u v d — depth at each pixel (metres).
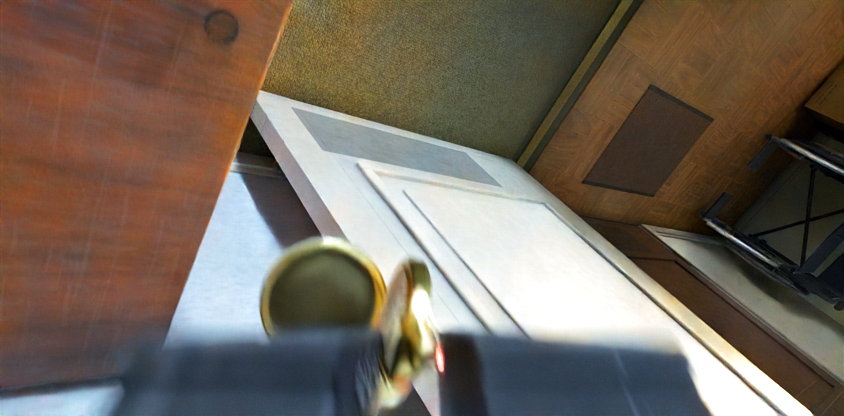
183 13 0.310
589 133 1.595
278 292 0.174
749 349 1.511
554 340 0.061
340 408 0.059
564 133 1.523
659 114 1.743
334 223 0.648
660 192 2.180
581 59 1.356
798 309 2.442
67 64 0.295
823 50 2.149
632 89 1.568
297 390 0.055
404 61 1.053
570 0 1.193
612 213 2.056
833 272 2.486
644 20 1.386
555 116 1.440
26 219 0.338
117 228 0.376
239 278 0.692
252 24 0.336
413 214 0.782
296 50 0.914
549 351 0.059
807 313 2.467
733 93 1.953
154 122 0.342
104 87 0.313
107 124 0.327
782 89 2.178
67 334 0.412
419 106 1.152
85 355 0.435
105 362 0.451
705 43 1.623
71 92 0.305
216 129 0.369
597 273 0.949
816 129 2.763
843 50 2.264
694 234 2.732
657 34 1.458
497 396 0.055
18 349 0.396
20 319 0.381
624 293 0.928
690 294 1.705
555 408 0.054
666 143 1.908
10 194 0.323
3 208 0.326
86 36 0.291
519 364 0.057
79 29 0.287
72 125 0.317
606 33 1.331
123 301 0.420
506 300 0.675
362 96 1.052
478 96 1.231
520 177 1.319
